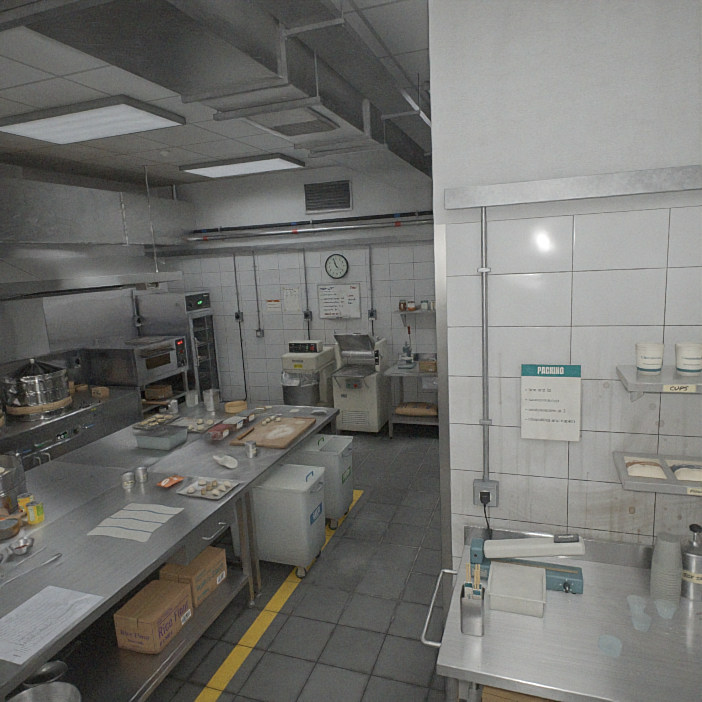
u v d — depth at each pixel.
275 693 2.549
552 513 2.058
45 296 5.477
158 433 3.787
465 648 1.604
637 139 1.738
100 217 5.516
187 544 2.577
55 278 4.567
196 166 5.664
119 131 3.990
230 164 5.537
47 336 5.599
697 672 1.469
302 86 2.397
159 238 6.386
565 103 1.788
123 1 1.506
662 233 1.763
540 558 2.049
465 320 2.034
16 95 3.229
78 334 5.980
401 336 6.410
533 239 1.900
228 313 7.169
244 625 3.040
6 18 1.524
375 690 2.534
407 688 2.536
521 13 1.783
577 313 1.896
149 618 2.531
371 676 2.620
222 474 3.240
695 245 1.737
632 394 1.829
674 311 1.793
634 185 1.721
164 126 3.918
